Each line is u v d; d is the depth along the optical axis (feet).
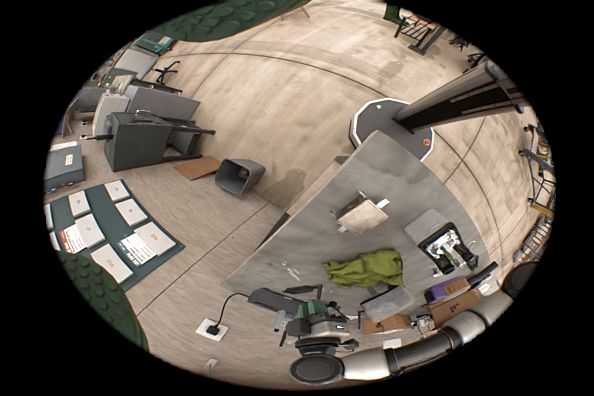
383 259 0.613
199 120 3.559
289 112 3.105
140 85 1.550
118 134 1.096
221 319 0.853
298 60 2.408
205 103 3.308
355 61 2.160
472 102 0.463
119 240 0.854
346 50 2.003
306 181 3.676
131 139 1.442
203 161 3.577
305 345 0.283
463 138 2.279
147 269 0.876
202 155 3.957
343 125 3.009
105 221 0.830
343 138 3.127
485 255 0.537
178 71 2.799
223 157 3.864
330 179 0.622
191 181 2.882
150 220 1.459
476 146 2.195
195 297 0.973
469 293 0.571
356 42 1.752
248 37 1.987
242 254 2.024
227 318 0.903
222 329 0.705
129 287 0.506
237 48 2.283
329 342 0.286
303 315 0.561
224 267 1.628
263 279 1.004
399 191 0.567
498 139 1.691
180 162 3.220
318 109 2.961
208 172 3.361
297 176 3.672
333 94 2.736
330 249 0.746
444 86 0.623
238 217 2.793
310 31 1.713
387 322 0.926
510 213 2.171
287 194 3.901
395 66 1.952
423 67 1.666
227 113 3.349
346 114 2.889
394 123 2.065
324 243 0.737
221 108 3.312
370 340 0.952
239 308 1.122
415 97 2.268
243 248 2.151
